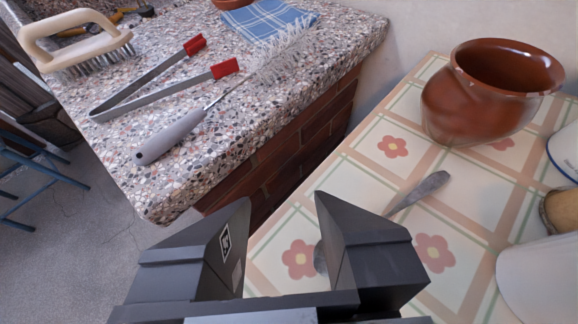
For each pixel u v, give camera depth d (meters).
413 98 0.328
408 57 0.454
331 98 0.483
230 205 0.145
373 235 0.080
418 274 0.071
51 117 1.236
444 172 0.256
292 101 0.326
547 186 0.239
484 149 0.271
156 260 0.079
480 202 0.236
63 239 1.070
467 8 0.345
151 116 0.321
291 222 0.239
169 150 0.283
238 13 0.454
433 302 0.191
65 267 0.996
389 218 0.234
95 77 0.387
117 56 0.421
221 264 0.096
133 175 0.265
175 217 0.274
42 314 0.900
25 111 1.148
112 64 0.404
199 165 0.266
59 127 1.288
